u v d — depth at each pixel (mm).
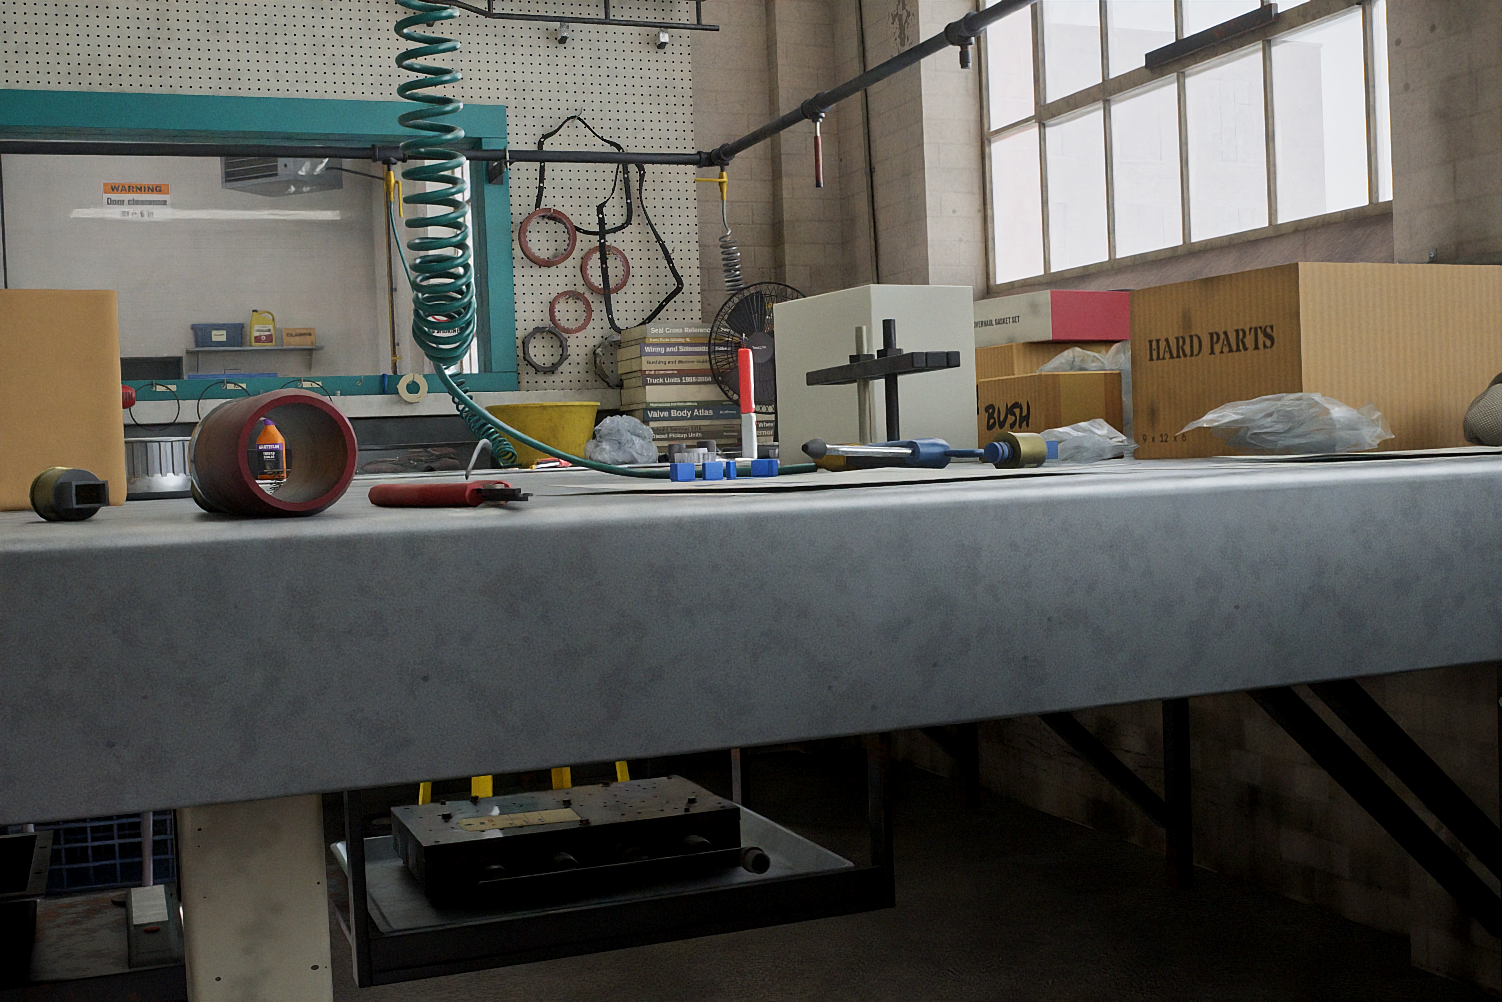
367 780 711
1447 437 1383
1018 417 1608
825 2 5075
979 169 4638
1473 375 1394
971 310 1781
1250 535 880
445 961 1440
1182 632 865
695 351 4590
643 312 4879
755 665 777
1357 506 906
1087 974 2877
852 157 5005
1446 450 1135
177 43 4385
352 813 1408
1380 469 916
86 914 1639
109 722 672
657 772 4052
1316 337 1324
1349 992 2719
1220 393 1411
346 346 12921
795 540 783
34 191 12065
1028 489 832
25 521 859
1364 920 3090
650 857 1691
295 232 12760
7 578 657
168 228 12416
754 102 5081
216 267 12550
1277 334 1342
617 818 1697
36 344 1191
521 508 742
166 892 1601
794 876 1584
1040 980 2856
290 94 4496
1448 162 2672
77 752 668
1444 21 2662
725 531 770
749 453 4240
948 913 3292
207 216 12518
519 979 2979
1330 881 3174
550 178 4768
